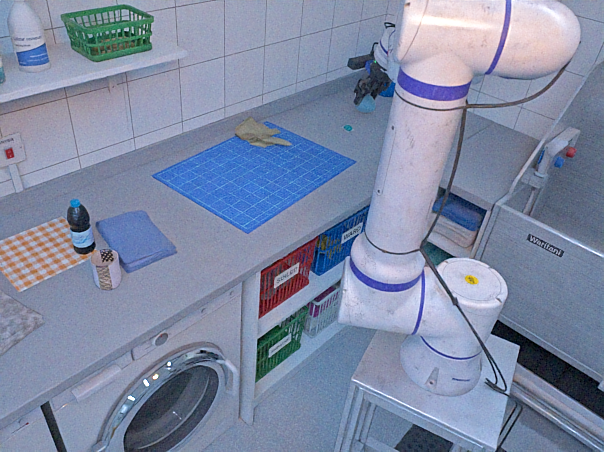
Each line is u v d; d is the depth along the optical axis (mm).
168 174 1784
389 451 1851
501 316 1934
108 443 1415
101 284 1315
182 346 1525
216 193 1716
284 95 2230
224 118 2021
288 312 1889
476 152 2083
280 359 2180
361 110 1630
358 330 2475
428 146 864
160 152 1854
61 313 1267
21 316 1221
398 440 2042
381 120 2248
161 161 1850
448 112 826
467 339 1132
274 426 2049
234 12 1825
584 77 1817
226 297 1548
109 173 1738
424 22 740
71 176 1638
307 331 2312
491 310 1083
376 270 1052
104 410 1388
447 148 886
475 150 2096
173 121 1859
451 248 2047
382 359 1296
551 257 1698
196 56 1796
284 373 2131
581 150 2093
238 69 1967
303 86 2294
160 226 1561
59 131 1562
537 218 2331
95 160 1701
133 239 1472
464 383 1212
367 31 2443
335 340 2409
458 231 2048
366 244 1064
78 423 1336
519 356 2185
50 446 1307
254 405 2099
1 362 1145
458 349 1154
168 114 1828
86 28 1281
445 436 1191
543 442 2083
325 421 2083
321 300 2143
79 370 1144
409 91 822
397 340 1348
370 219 1028
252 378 1853
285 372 2135
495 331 2287
